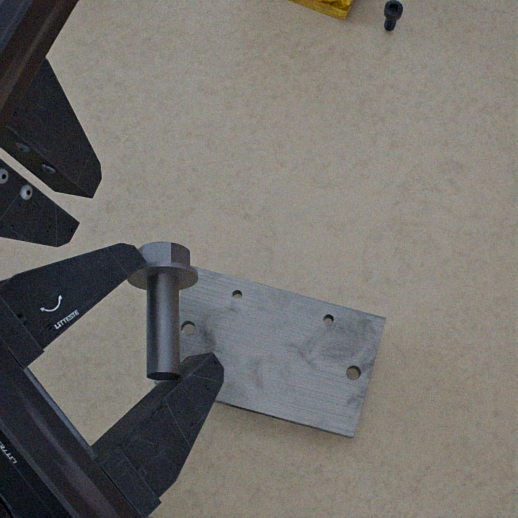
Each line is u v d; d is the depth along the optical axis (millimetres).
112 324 702
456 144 731
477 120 736
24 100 415
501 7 756
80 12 756
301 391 660
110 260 489
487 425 686
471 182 725
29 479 382
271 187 724
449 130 734
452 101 739
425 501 675
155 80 743
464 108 738
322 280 709
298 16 754
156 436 487
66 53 748
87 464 397
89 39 751
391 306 705
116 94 740
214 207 721
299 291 707
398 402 690
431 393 691
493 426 686
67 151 439
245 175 726
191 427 498
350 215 719
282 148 731
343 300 706
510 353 697
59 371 695
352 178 726
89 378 694
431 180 725
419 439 684
